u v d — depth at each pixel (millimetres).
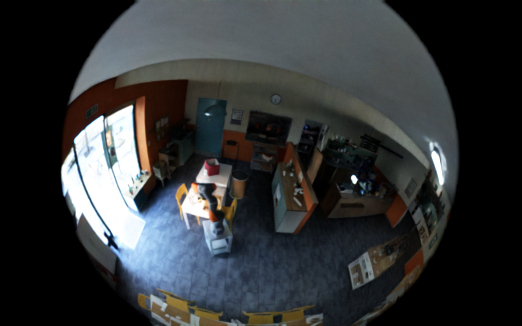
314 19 178
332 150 5024
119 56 245
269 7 169
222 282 1776
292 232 3077
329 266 2298
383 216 3903
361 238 3025
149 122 2675
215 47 663
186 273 1695
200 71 1219
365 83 547
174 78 1225
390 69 202
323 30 221
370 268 1409
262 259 2435
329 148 5073
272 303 1476
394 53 108
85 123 500
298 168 3799
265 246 2743
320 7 114
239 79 1282
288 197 2977
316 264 2380
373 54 198
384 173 4702
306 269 2266
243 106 4574
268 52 677
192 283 1540
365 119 1424
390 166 4359
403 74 156
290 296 1638
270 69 1234
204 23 269
